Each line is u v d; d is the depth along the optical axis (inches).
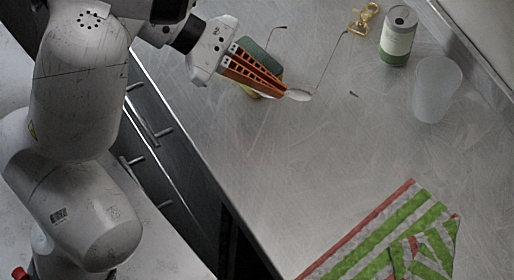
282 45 84.78
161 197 94.87
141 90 88.10
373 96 82.84
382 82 83.53
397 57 83.32
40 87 57.13
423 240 76.44
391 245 75.37
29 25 111.68
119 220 61.67
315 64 84.04
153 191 96.25
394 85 83.45
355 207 77.94
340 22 86.22
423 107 82.58
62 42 55.27
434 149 80.75
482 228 77.62
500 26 79.17
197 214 88.13
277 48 84.60
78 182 62.29
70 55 55.20
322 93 82.72
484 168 80.15
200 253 91.54
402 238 76.66
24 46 117.11
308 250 76.02
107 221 61.44
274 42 84.88
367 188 78.78
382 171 79.56
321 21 86.16
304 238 76.48
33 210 63.20
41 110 57.92
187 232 92.36
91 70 55.57
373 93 82.97
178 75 82.83
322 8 86.83
